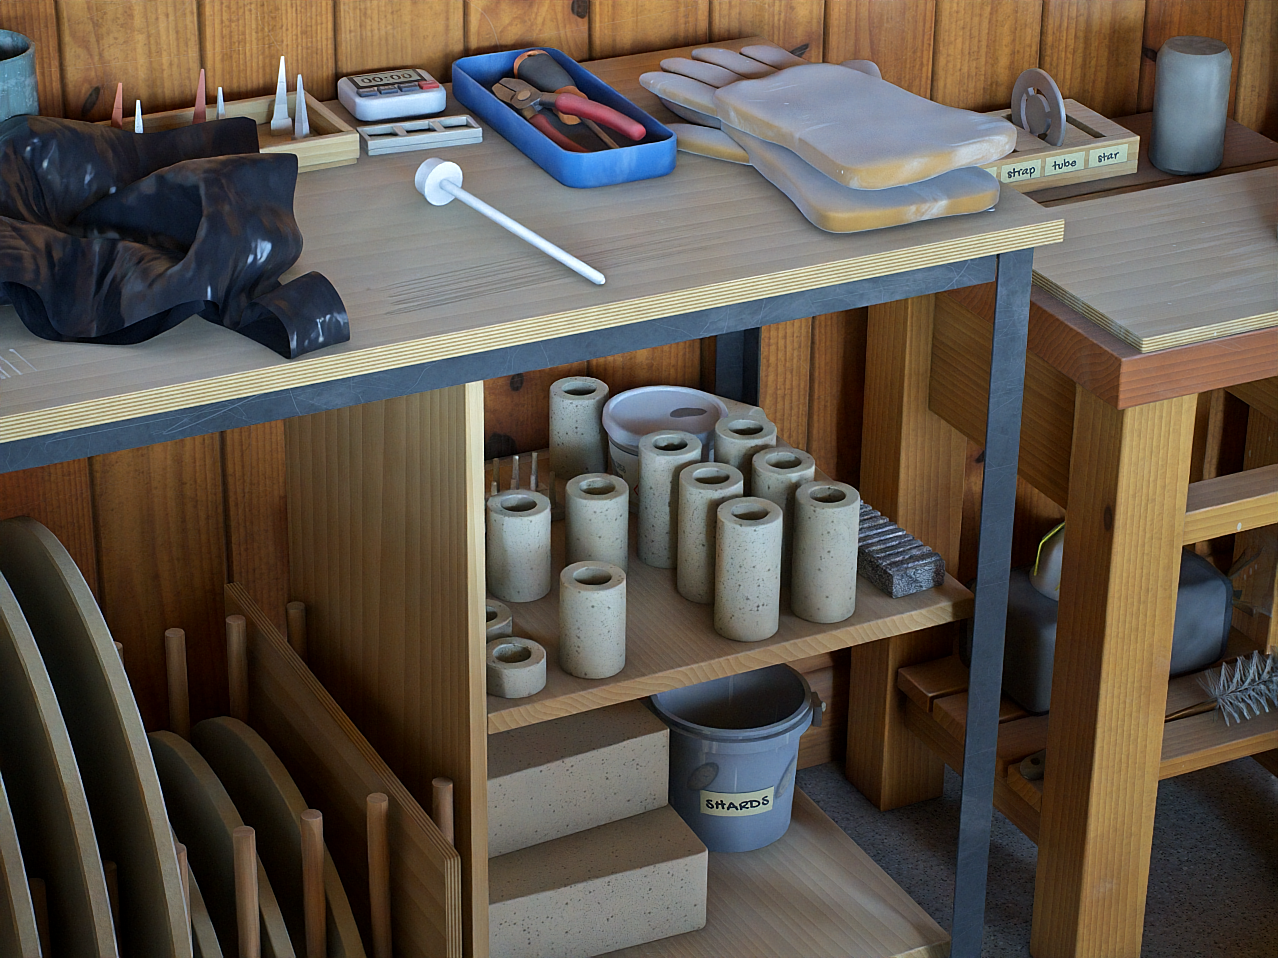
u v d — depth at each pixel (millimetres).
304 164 2362
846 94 2389
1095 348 2425
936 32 2774
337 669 2555
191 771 2416
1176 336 2414
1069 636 2599
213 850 2403
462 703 2306
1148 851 2677
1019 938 2785
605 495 2460
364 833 2402
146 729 2696
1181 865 2893
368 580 2443
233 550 2662
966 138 2295
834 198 2268
